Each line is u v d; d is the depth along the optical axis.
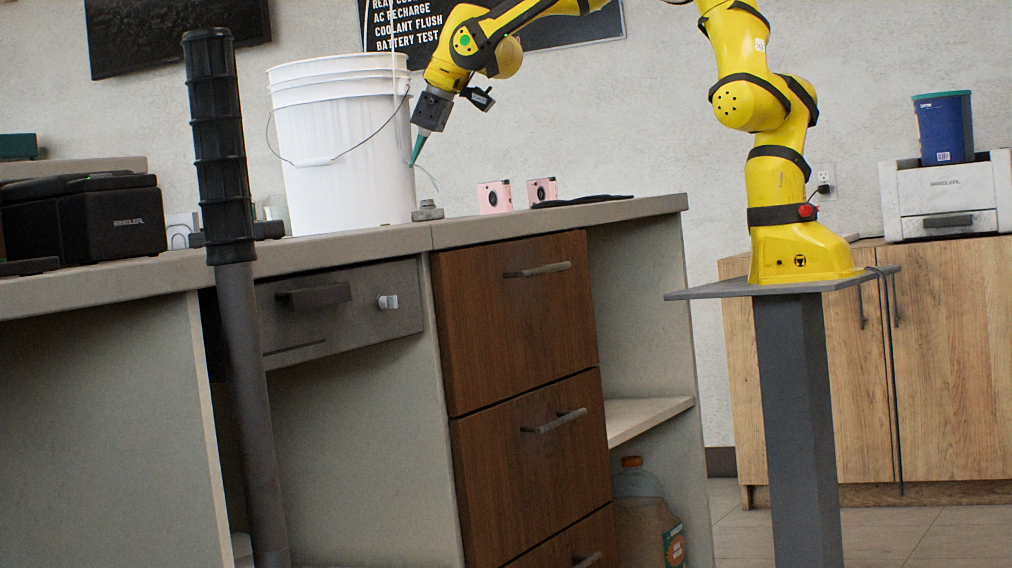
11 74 5.660
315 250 1.679
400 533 2.004
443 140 4.687
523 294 2.149
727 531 3.649
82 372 1.588
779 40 4.096
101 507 1.598
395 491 1.999
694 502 2.862
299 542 2.096
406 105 2.872
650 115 4.322
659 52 4.284
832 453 2.567
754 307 2.538
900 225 3.569
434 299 1.948
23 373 1.638
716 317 4.292
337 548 2.062
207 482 1.512
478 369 2.010
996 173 3.431
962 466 3.524
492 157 4.605
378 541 2.024
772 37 4.105
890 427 3.614
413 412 1.969
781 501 2.550
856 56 3.989
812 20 4.040
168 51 5.114
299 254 1.650
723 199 4.239
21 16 5.599
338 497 2.050
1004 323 3.434
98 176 1.810
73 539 1.629
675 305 2.835
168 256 1.625
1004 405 3.455
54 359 1.609
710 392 4.329
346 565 2.058
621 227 2.874
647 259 2.854
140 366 1.541
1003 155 3.418
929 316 3.527
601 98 4.395
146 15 5.149
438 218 2.719
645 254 2.855
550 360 2.215
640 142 4.349
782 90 2.474
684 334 2.833
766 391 2.543
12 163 1.902
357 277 1.766
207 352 1.562
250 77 5.048
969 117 3.576
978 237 3.479
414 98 4.724
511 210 2.509
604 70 4.379
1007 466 3.466
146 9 5.146
